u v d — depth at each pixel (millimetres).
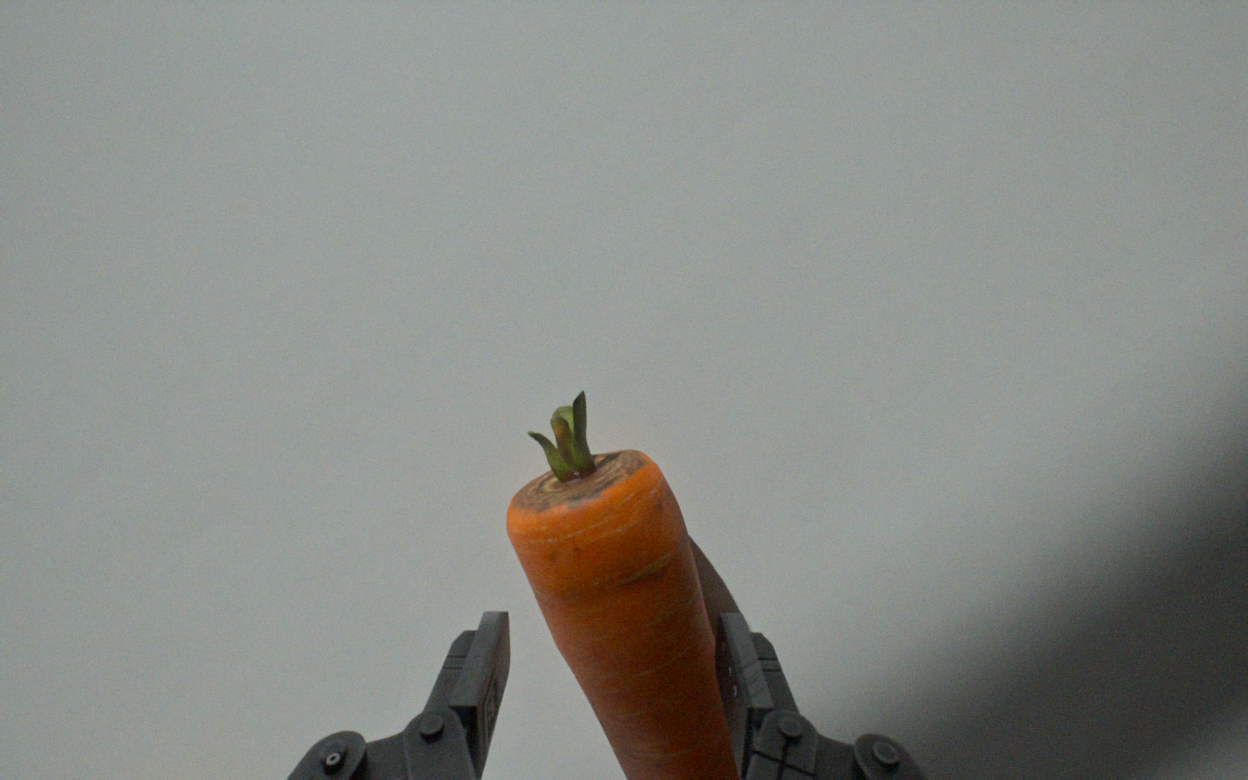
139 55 195
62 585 216
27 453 209
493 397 216
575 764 238
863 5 206
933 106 212
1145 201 221
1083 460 234
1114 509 237
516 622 228
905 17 207
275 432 213
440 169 205
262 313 208
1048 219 220
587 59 203
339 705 228
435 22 199
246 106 199
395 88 201
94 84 195
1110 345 228
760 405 223
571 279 212
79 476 211
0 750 223
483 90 202
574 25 201
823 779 113
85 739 224
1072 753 251
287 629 223
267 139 200
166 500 214
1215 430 235
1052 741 249
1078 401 230
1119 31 213
